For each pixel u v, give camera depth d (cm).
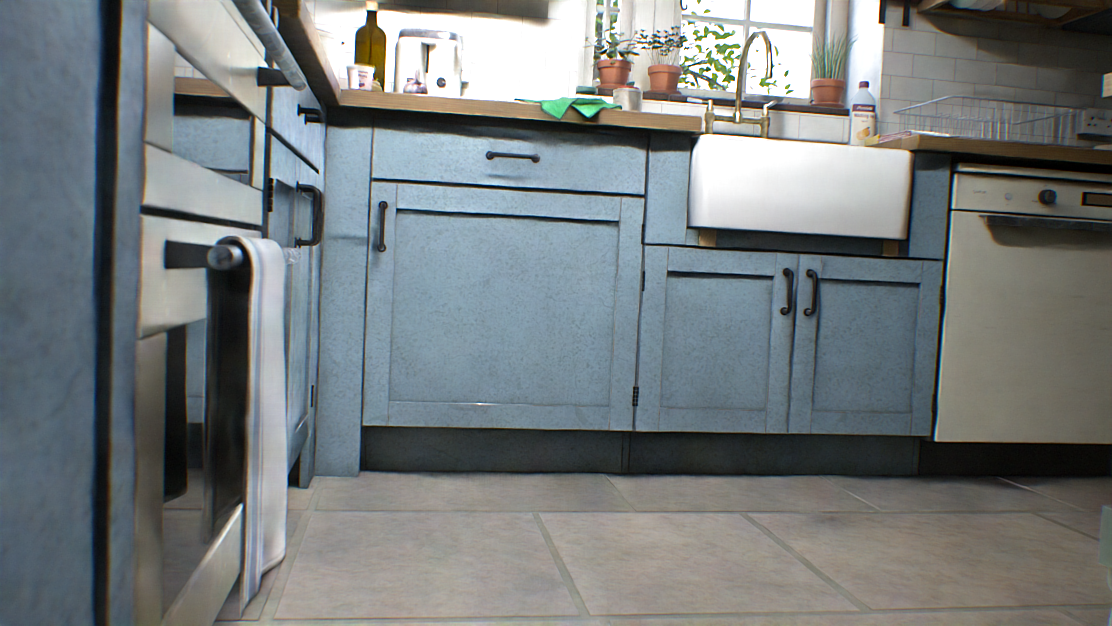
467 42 277.3
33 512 54.2
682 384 235.2
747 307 236.8
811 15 328.6
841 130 298.8
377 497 205.1
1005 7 300.0
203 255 80.6
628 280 230.2
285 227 160.2
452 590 150.5
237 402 97.4
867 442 251.5
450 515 193.7
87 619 64.4
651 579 160.2
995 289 248.1
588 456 238.7
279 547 101.3
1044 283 250.5
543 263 227.3
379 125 217.8
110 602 66.6
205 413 84.6
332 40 232.3
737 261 234.6
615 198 228.3
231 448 95.8
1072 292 252.1
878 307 242.8
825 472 250.0
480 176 222.5
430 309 223.5
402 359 223.1
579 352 230.2
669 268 231.8
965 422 249.2
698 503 213.5
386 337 221.3
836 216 234.8
